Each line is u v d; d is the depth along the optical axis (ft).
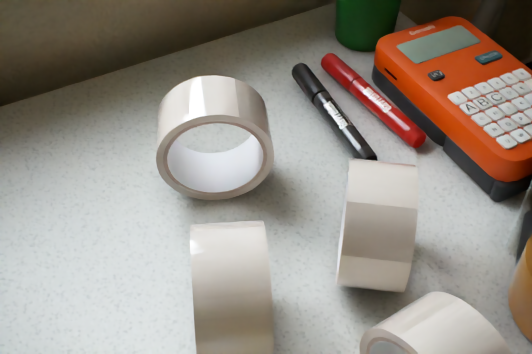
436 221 1.941
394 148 2.142
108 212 1.933
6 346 1.638
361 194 1.590
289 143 2.145
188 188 1.932
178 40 2.635
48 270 1.791
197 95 1.814
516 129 1.988
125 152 2.099
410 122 2.136
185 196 1.981
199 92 1.821
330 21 2.613
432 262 1.842
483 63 2.194
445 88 2.109
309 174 2.055
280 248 1.861
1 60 2.310
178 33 2.614
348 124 2.119
